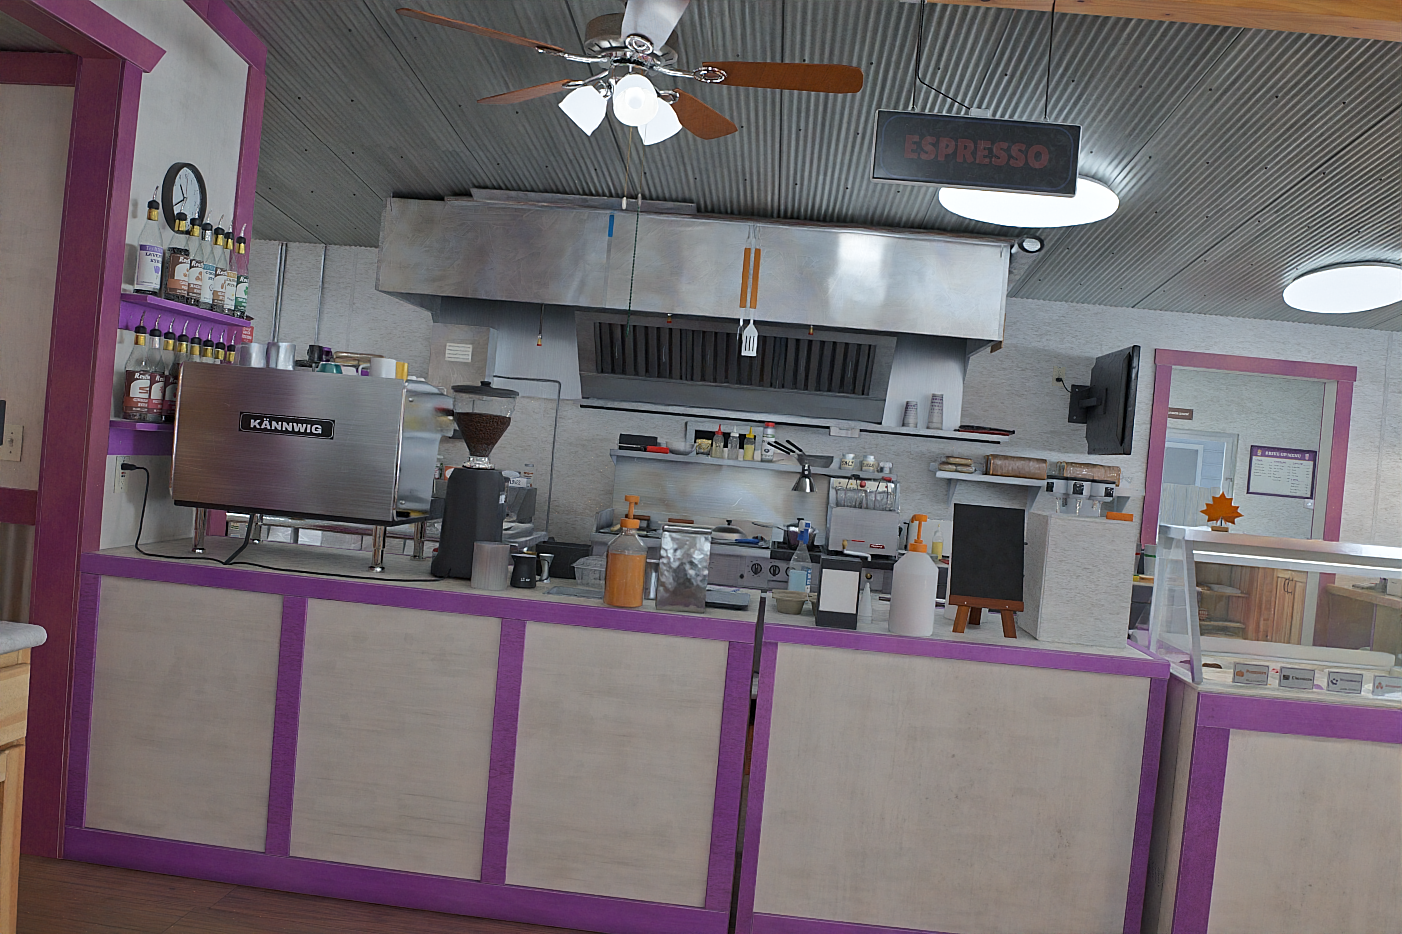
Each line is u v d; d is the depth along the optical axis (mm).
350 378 3387
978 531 3368
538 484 6772
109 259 3258
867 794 3103
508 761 3171
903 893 3097
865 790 3103
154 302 3365
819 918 3114
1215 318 6490
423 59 4081
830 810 3110
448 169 5292
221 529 4094
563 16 3668
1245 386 9144
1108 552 3239
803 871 3116
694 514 6301
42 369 3468
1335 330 6441
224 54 3823
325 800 3223
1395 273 5196
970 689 3082
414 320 6820
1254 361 6455
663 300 5620
